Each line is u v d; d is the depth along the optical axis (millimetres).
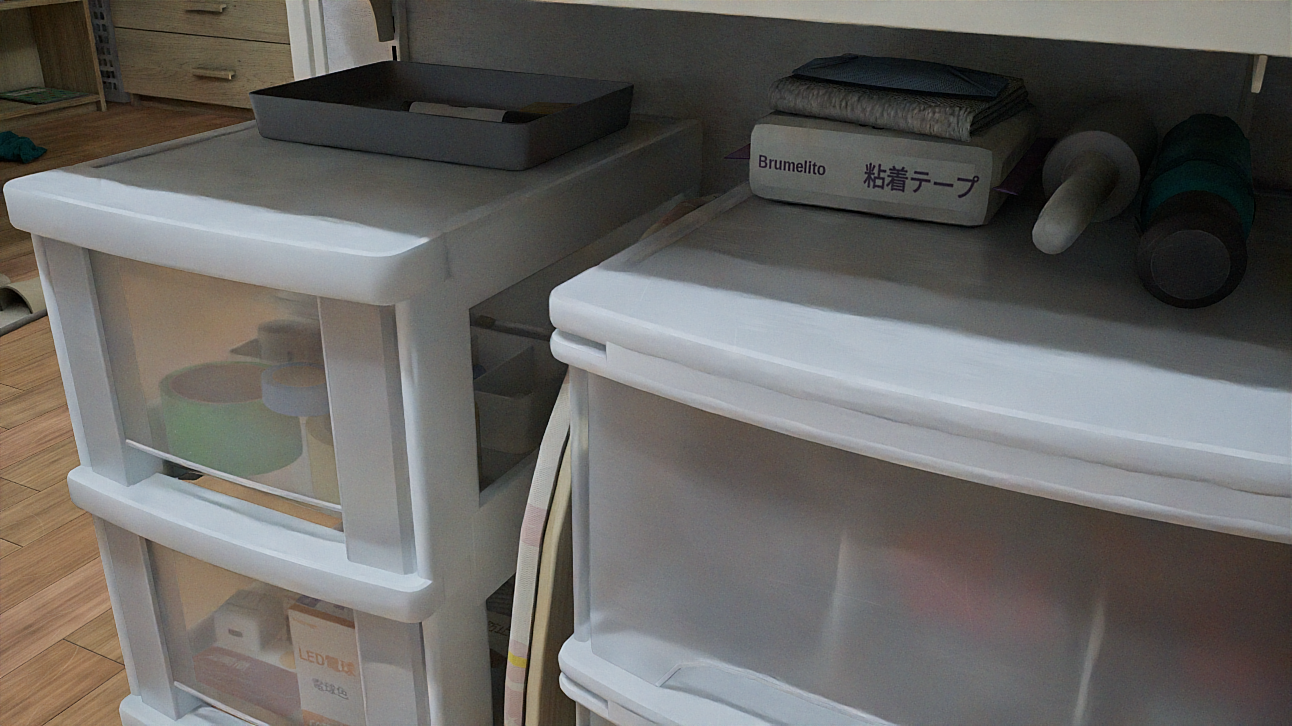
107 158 762
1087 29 385
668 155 852
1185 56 752
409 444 642
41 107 3742
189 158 777
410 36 1024
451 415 661
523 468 755
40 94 3865
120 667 1254
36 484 1616
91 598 1370
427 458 647
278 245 604
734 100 906
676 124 879
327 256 593
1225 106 752
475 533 709
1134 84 772
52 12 3886
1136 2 375
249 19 3627
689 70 915
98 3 4127
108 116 3884
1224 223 502
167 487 771
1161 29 375
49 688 1221
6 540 1484
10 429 1769
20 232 2687
